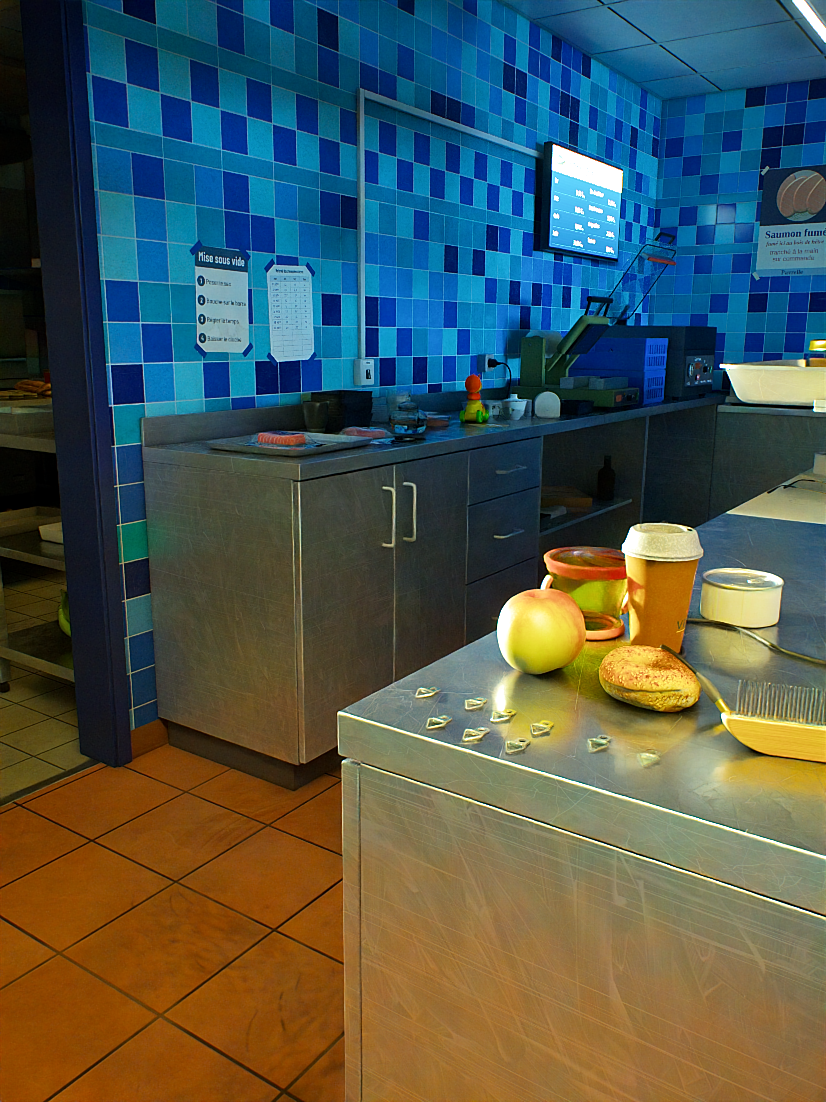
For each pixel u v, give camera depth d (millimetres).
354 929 807
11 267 6363
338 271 3126
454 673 856
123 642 2567
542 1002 701
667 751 699
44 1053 1578
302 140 2900
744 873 589
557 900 676
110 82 2311
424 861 743
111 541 2488
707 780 653
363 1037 823
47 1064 1554
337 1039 1614
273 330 2905
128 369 2473
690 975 625
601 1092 685
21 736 2813
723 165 5115
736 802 623
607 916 654
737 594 990
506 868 697
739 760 685
